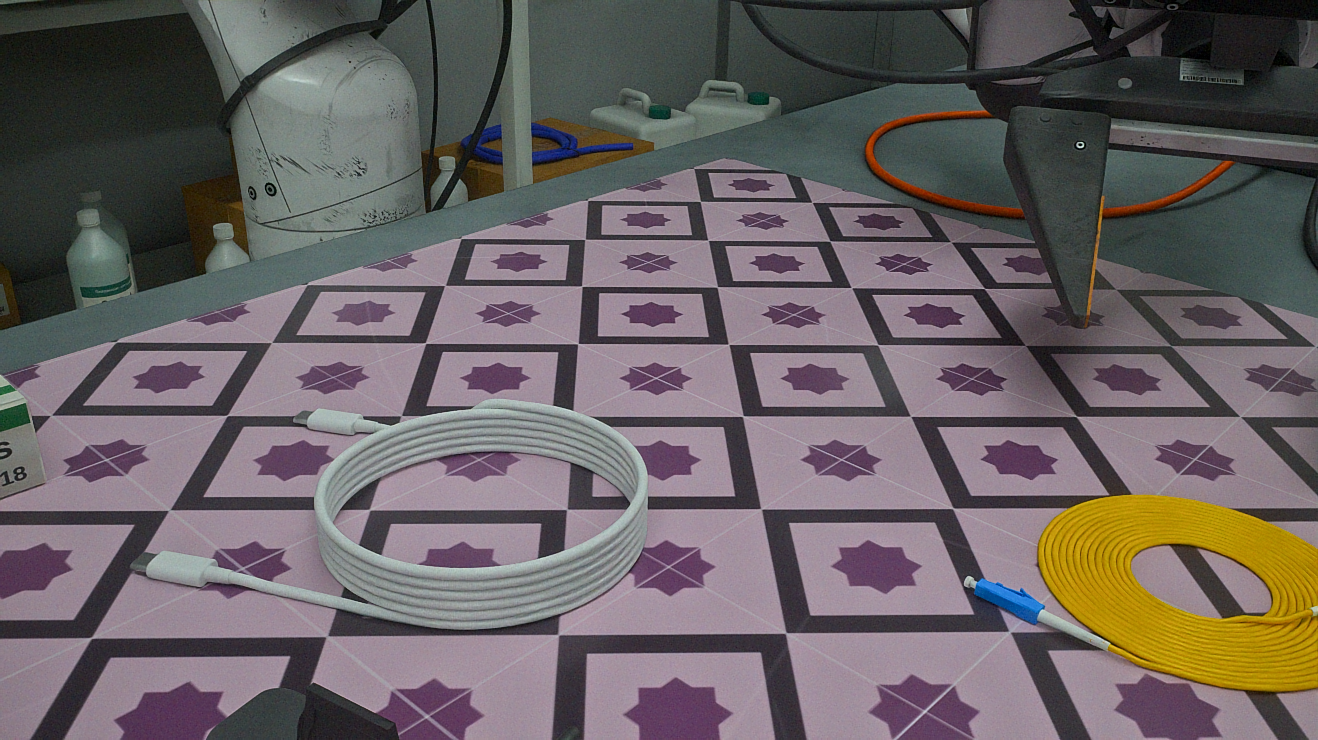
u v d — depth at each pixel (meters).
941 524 0.420
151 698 0.333
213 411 0.483
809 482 0.443
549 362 0.530
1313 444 0.478
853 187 0.771
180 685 0.338
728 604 0.377
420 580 0.355
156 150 2.330
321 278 0.613
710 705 0.335
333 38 0.690
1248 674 0.348
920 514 0.425
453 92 2.812
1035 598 0.383
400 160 0.714
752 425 0.482
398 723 0.326
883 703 0.337
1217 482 0.450
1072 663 0.355
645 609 0.373
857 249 0.667
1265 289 0.627
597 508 0.424
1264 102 0.479
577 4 3.008
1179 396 0.513
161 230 2.389
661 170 0.795
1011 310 0.593
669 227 0.693
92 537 0.402
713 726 0.328
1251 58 0.477
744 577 0.390
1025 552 0.406
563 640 0.359
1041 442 0.474
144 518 0.413
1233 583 0.392
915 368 0.532
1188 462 0.463
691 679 0.345
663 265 0.638
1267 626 0.369
